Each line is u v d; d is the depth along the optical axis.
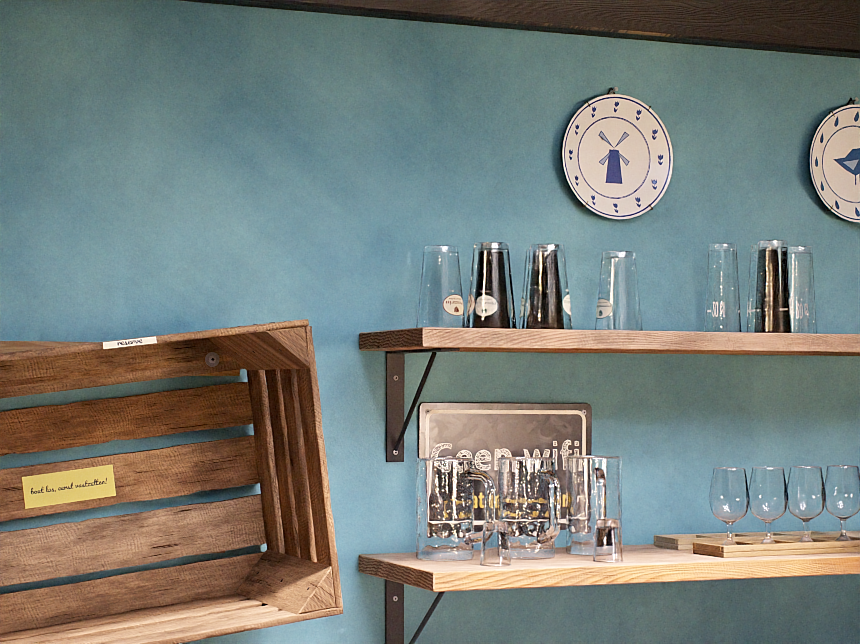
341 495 2.823
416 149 2.891
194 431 2.737
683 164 3.076
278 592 2.575
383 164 2.869
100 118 2.699
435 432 2.880
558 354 2.974
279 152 2.804
